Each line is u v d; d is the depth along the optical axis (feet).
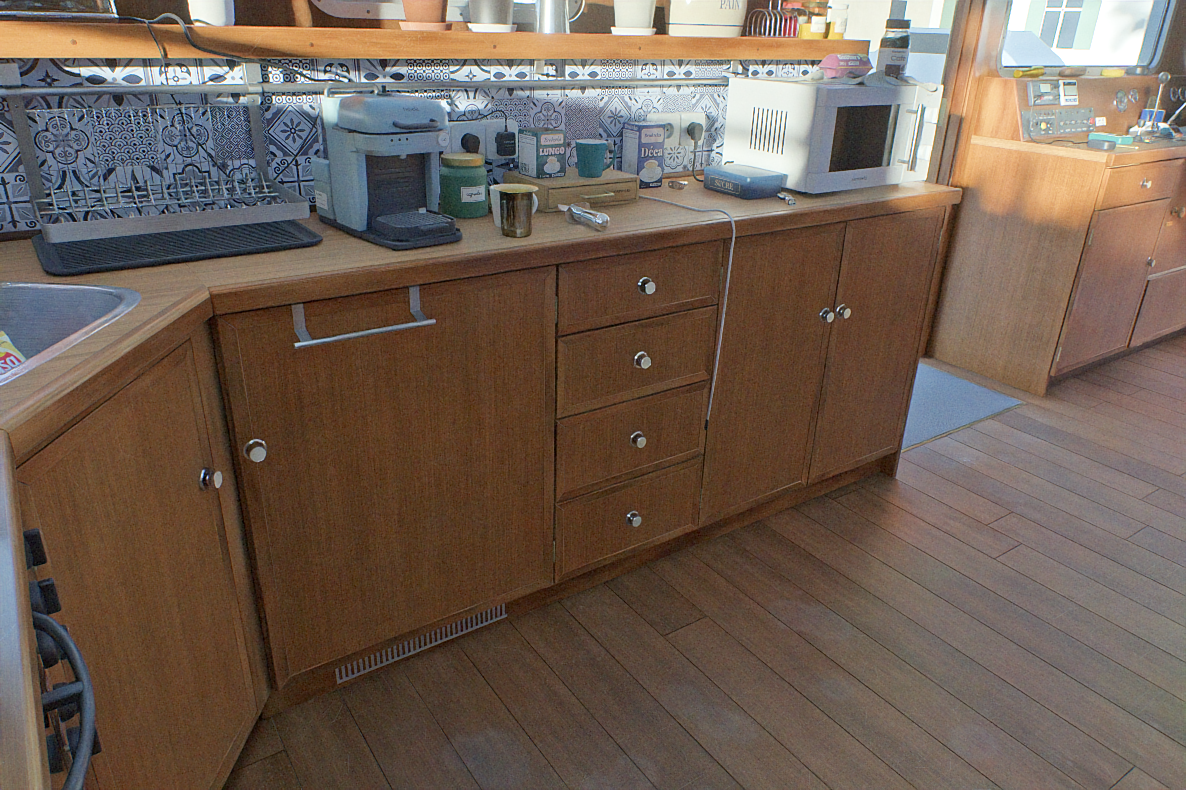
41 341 4.147
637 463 6.349
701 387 6.452
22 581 2.012
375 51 5.415
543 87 6.422
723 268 6.134
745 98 7.064
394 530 5.295
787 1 8.220
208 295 4.070
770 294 6.533
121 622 3.562
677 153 7.386
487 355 5.229
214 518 4.389
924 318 7.882
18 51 4.390
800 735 5.434
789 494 7.922
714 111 7.457
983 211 10.734
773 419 7.114
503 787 5.000
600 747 5.297
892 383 7.966
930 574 7.086
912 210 7.213
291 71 5.143
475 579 5.830
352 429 4.876
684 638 6.259
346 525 5.081
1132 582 7.066
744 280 6.310
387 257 4.736
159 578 3.861
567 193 5.959
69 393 3.026
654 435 6.347
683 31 7.015
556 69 6.431
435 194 5.269
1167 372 11.535
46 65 4.649
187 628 4.144
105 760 3.472
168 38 4.747
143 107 4.930
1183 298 11.948
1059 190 9.901
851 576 7.028
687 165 7.504
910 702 5.728
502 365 5.321
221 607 4.514
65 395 3.004
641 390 6.096
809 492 8.102
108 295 4.019
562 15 6.245
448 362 5.086
